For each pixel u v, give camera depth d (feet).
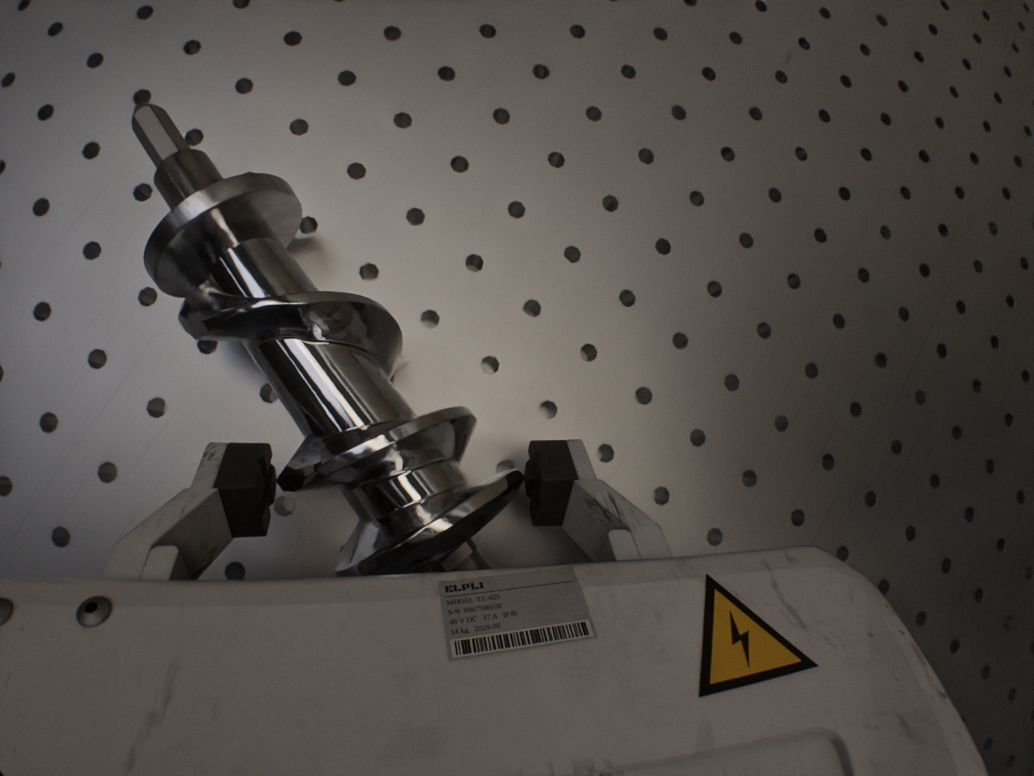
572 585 0.349
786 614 0.353
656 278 0.676
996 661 0.726
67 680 0.251
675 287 0.680
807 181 0.738
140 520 0.535
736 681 0.312
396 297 0.611
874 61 0.792
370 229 0.613
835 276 0.730
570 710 0.288
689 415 0.665
